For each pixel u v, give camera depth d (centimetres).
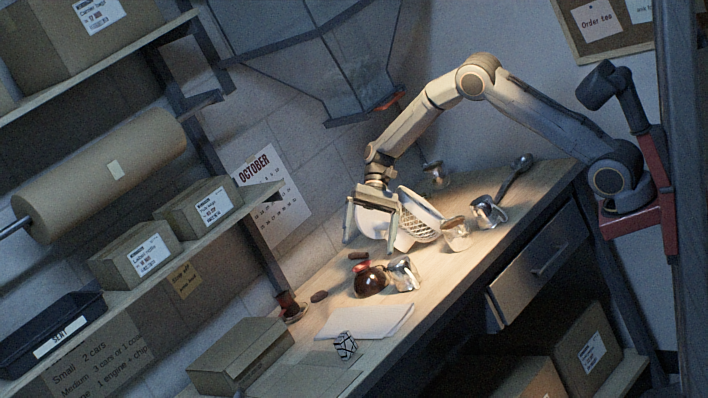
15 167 260.0
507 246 278.0
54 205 234.5
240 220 299.8
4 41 247.9
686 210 226.3
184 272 290.8
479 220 286.3
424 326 254.3
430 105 259.1
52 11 237.2
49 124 267.0
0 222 256.3
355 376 242.0
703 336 238.9
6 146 258.8
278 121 317.8
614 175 241.6
